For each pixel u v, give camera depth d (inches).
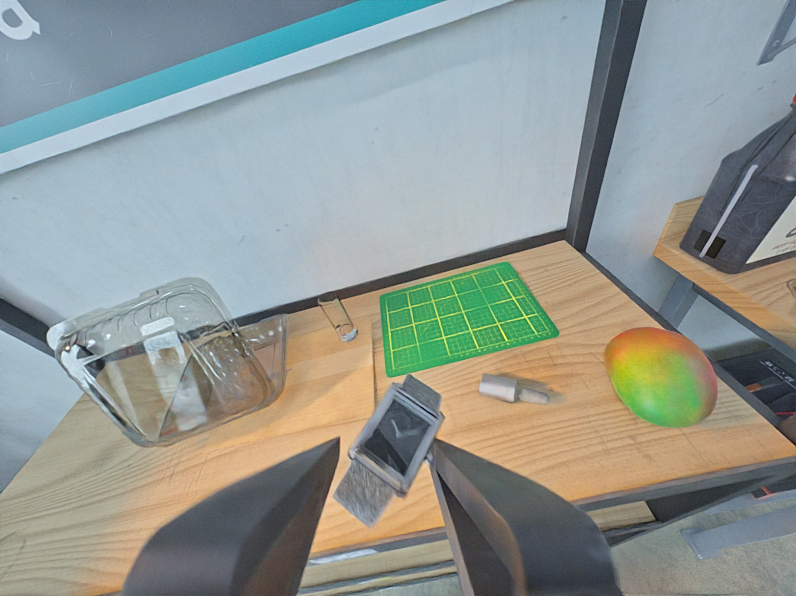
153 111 14.62
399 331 21.23
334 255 23.36
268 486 2.96
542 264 22.89
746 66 17.79
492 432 14.66
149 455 18.78
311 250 22.80
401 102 16.88
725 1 15.56
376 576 23.21
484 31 15.20
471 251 24.76
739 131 20.50
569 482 12.41
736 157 19.28
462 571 3.30
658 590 32.40
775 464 10.92
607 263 27.67
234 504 2.58
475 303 21.42
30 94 13.61
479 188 21.02
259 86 14.51
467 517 3.74
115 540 15.33
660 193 23.15
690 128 19.94
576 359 16.40
